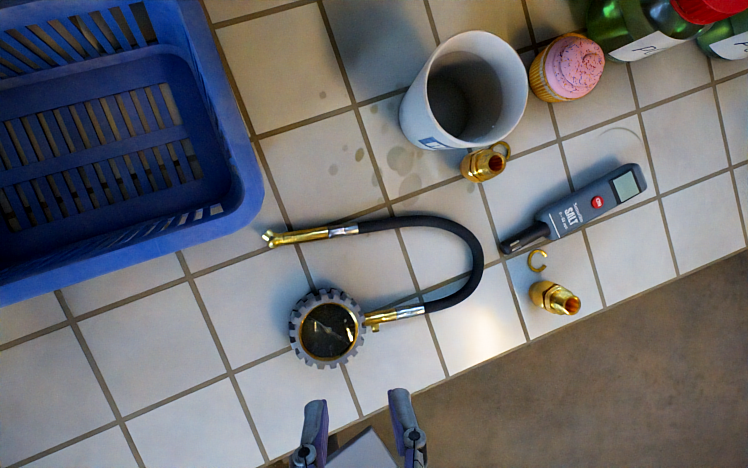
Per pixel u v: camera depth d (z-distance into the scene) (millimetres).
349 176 399
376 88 396
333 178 396
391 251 415
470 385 1398
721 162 485
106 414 375
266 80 375
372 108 397
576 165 448
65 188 349
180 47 344
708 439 1624
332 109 390
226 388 394
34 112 338
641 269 477
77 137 347
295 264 396
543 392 1458
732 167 489
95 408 372
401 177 410
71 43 342
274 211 387
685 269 489
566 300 398
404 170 410
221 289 384
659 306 1523
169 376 382
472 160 386
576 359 1473
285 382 405
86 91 344
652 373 1543
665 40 378
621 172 433
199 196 369
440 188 419
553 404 1470
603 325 1483
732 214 495
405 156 409
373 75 395
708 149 480
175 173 364
